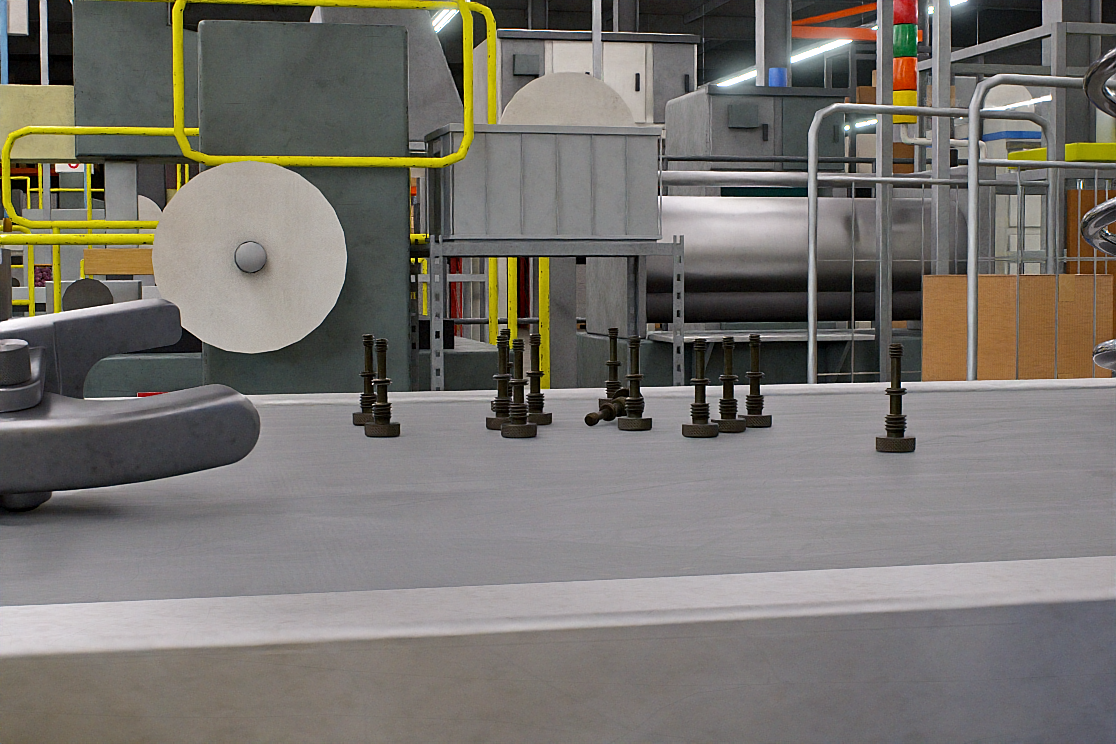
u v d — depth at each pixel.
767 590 0.364
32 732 0.316
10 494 0.510
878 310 6.416
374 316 4.400
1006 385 1.035
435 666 0.332
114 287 5.454
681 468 0.628
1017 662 0.361
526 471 0.620
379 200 4.386
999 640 0.360
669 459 0.658
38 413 0.501
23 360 0.505
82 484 0.504
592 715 0.340
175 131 4.204
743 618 0.346
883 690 0.354
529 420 0.808
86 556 0.435
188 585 0.394
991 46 7.418
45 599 0.377
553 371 6.104
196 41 6.193
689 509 0.518
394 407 0.922
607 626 0.340
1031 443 0.713
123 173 6.296
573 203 4.533
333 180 4.356
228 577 0.404
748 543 0.452
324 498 0.547
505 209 4.486
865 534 0.467
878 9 6.362
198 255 4.077
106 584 0.395
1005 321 3.960
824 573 0.384
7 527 0.485
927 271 6.785
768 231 6.618
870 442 0.721
